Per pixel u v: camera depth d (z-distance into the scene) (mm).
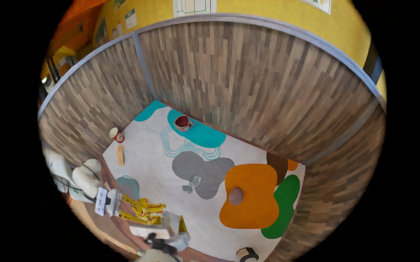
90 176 128
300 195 335
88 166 150
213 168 534
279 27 193
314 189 268
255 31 258
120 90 591
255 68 345
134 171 475
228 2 333
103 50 358
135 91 719
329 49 136
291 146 478
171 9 459
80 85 285
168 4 435
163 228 89
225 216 336
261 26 237
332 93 211
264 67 324
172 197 403
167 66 576
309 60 216
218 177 496
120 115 645
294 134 420
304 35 168
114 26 817
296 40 205
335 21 115
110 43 369
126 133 666
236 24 270
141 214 275
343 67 138
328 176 226
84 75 295
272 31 230
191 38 383
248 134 608
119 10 573
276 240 156
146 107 866
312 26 217
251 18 219
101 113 482
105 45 342
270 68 314
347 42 124
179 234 110
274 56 280
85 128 361
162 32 419
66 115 205
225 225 296
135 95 731
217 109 603
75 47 1289
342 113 205
